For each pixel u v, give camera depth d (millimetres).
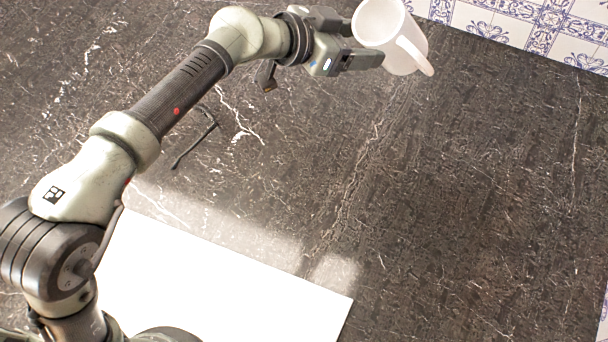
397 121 1105
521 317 943
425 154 1075
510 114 1121
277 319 918
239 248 979
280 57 647
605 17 1033
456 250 991
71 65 1138
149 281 938
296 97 1122
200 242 971
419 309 943
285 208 1016
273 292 937
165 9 1210
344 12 1224
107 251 959
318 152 1068
